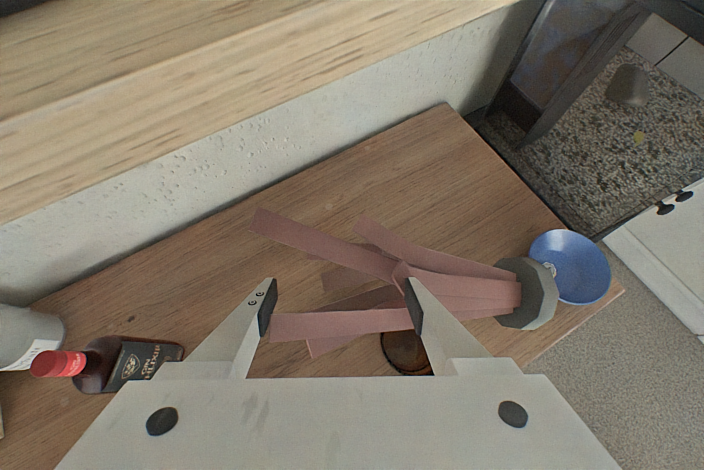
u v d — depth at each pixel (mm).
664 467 1031
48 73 55
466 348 108
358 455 61
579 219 535
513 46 586
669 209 662
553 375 1136
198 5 63
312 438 64
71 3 63
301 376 402
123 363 305
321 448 62
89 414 385
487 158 533
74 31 60
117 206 401
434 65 508
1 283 403
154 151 70
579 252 450
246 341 115
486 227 483
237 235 477
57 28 60
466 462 60
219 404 72
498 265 230
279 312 433
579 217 533
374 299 194
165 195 429
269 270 456
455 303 184
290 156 503
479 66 580
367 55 79
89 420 383
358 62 80
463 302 186
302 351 414
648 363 1153
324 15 65
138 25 60
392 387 77
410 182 514
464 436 65
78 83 54
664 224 1108
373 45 78
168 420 66
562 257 460
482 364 98
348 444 63
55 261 421
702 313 1131
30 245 380
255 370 405
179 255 464
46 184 63
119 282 449
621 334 1192
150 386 76
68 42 58
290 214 491
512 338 421
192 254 465
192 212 487
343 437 65
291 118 437
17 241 366
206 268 457
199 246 470
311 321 147
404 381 79
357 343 418
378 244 181
